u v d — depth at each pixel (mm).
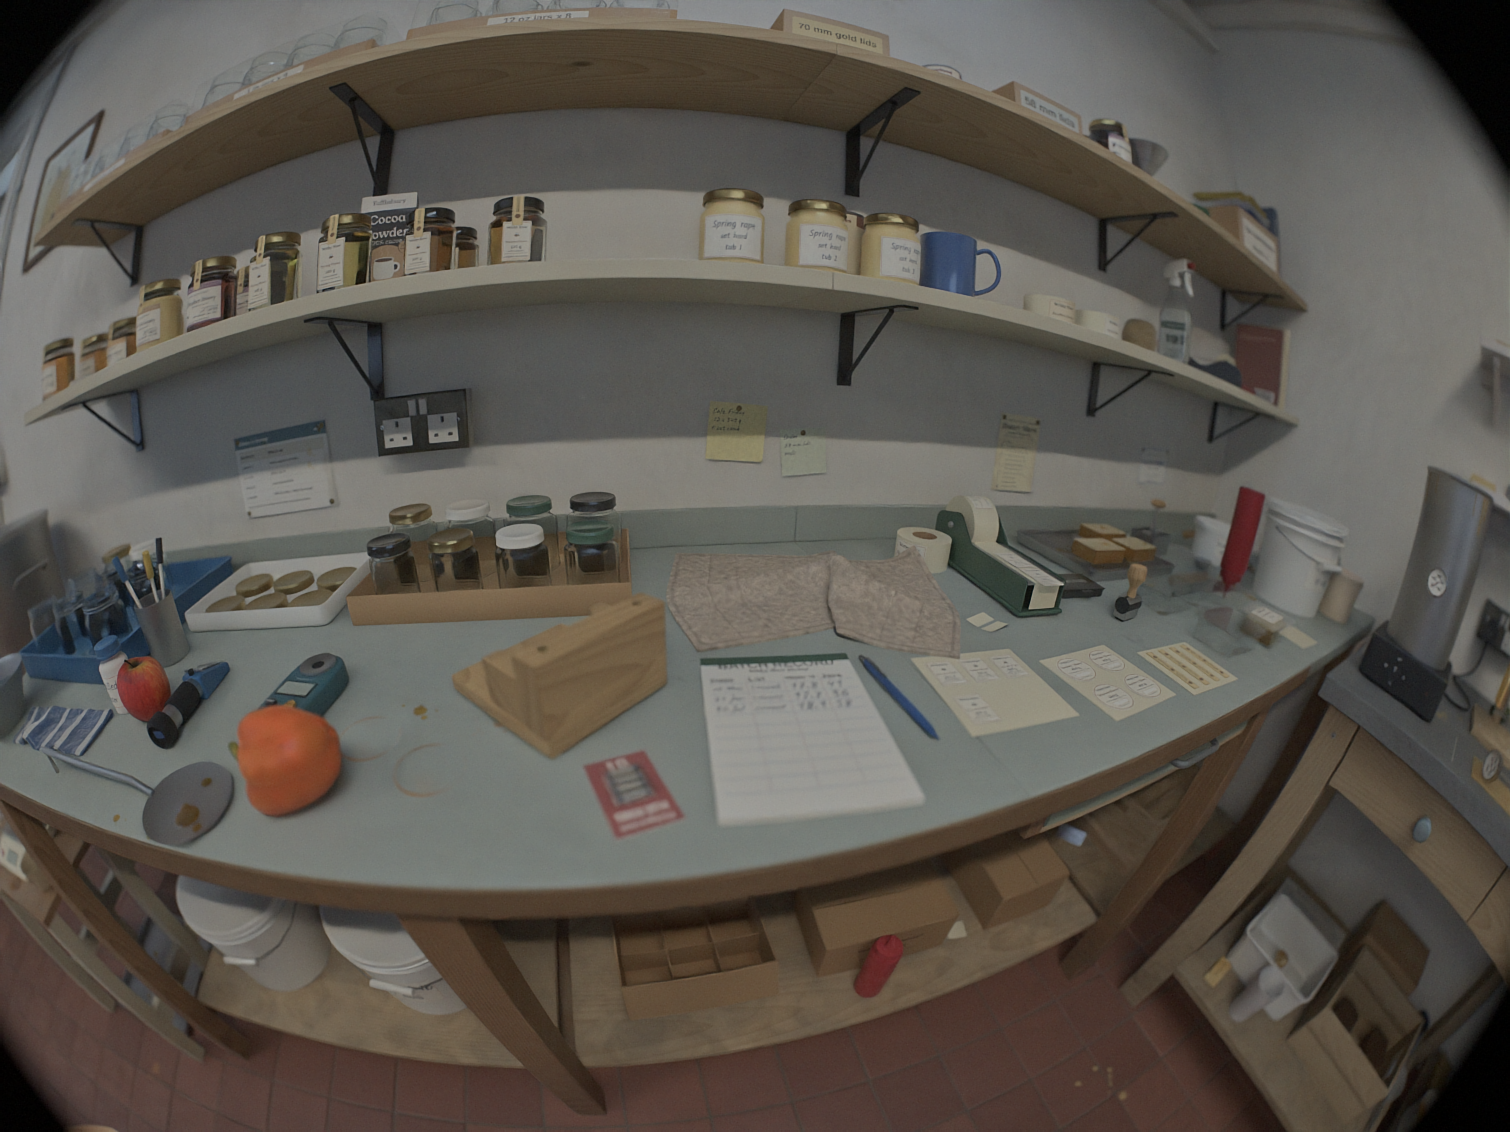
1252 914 709
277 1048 533
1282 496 928
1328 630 603
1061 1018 780
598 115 572
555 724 381
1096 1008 778
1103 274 829
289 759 271
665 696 481
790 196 683
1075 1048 698
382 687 454
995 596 695
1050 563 853
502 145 559
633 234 665
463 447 694
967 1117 610
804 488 880
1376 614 645
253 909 533
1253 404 762
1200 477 1108
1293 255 692
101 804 206
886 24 560
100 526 549
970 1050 758
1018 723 443
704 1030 704
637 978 792
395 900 261
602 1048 652
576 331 706
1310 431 805
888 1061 764
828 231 540
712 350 760
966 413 888
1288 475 900
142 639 410
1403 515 550
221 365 557
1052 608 658
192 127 233
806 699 472
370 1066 601
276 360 591
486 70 401
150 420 534
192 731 332
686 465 822
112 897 522
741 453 830
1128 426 984
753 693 478
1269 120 536
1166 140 707
